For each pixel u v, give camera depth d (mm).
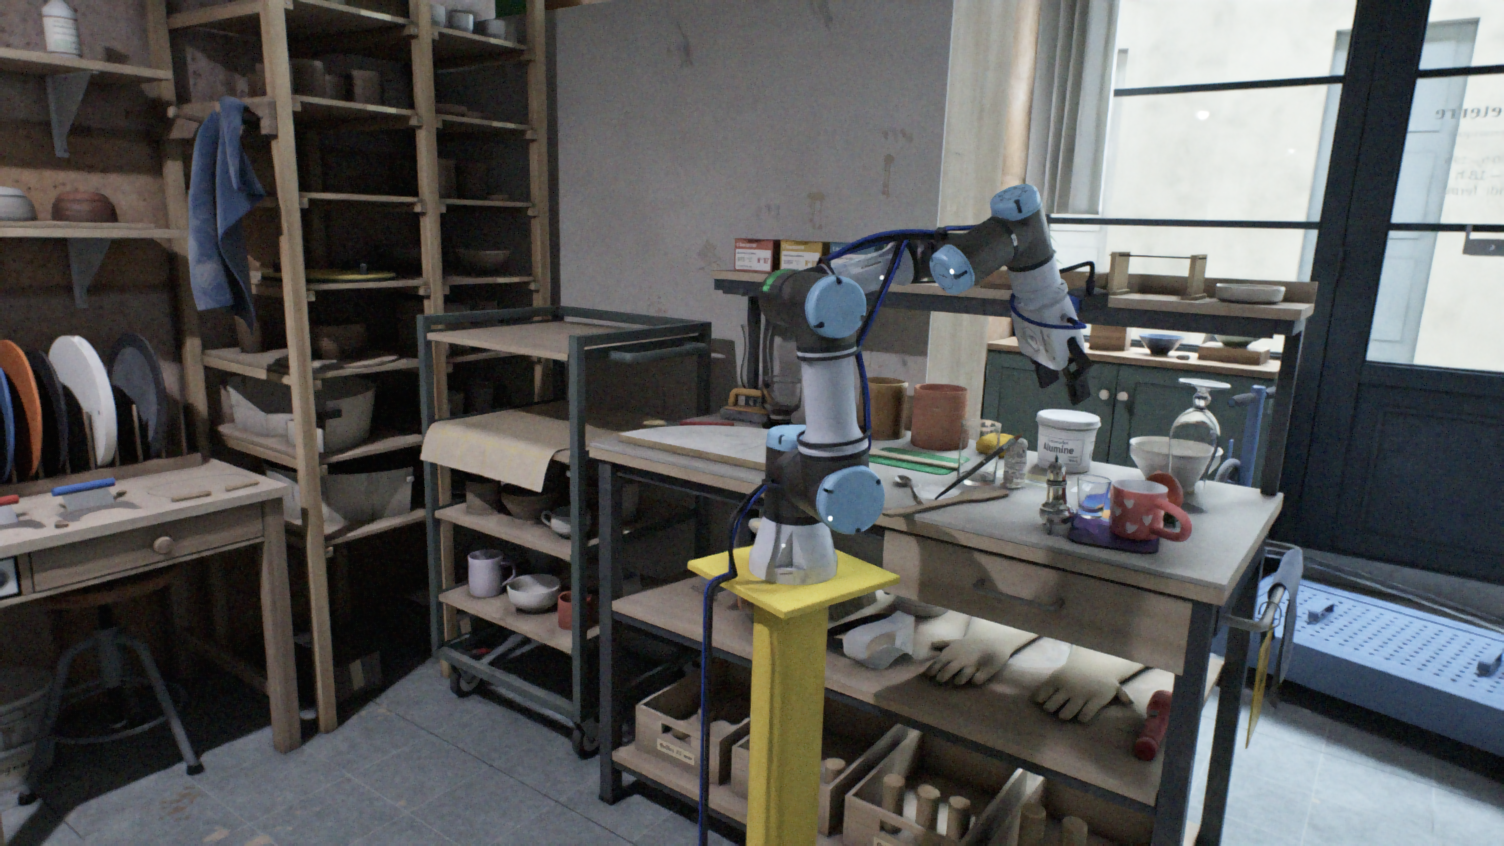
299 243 2024
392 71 2741
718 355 2365
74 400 2056
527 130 2493
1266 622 1256
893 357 2073
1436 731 2275
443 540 2450
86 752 2159
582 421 1949
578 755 2171
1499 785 2197
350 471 2825
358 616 2909
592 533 2164
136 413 2076
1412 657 2437
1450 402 3144
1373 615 2700
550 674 2574
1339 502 3377
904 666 1662
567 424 2276
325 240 2603
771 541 1301
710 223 2314
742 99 2201
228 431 2400
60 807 1963
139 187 2263
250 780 2067
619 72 2410
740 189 2245
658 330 2101
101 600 1895
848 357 1143
